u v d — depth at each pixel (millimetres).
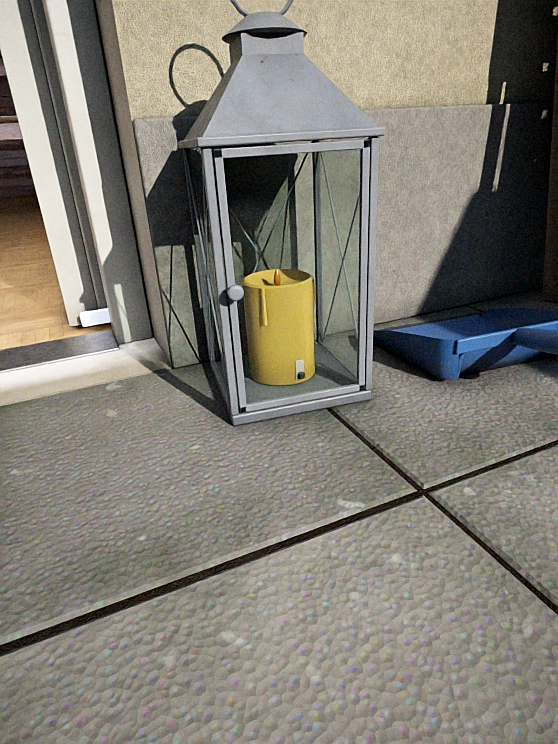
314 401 564
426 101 714
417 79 696
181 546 389
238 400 538
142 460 499
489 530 385
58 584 361
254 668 295
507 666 287
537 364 649
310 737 259
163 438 535
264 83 450
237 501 433
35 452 524
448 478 449
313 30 616
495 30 717
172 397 621
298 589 345
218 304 490
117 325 786
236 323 498
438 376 612
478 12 696
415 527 392
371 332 546
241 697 280
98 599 347
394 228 759
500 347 606
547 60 772
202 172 451
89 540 400
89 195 701
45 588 359
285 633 315
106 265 745
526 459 465
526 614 317
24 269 1382
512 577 344
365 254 506
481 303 889
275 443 513
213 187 441
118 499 445
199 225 562
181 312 671
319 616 324
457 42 700
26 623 333
